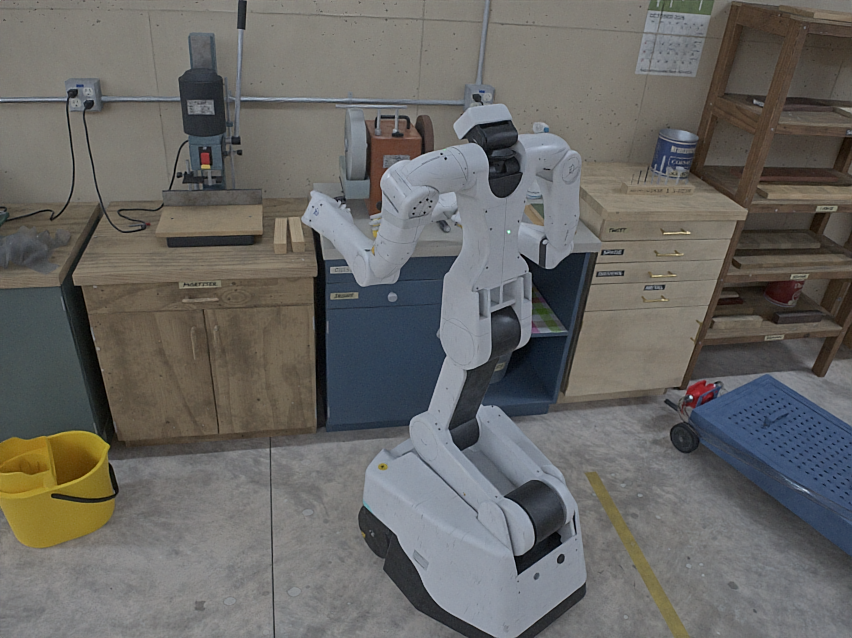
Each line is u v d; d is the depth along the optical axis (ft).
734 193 8.450
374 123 7.432
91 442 7.017
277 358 7.449
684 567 7.061
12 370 6.832
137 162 7.773
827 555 7.301
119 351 6.982
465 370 5.773
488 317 5.288
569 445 8.639
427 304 7.494
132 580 6.427
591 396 9.435
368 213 7.621
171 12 6.992
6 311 6.468
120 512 7.137
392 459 6.462
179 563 6.649
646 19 8.096
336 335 7.447
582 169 8.666
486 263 5.151
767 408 8.656
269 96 7.691
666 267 8.148
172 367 7.226
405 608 6.421
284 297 7.049
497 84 8.175
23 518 6.344
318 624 6.200
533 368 9.409
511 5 7.692
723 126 9.139
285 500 7.489
